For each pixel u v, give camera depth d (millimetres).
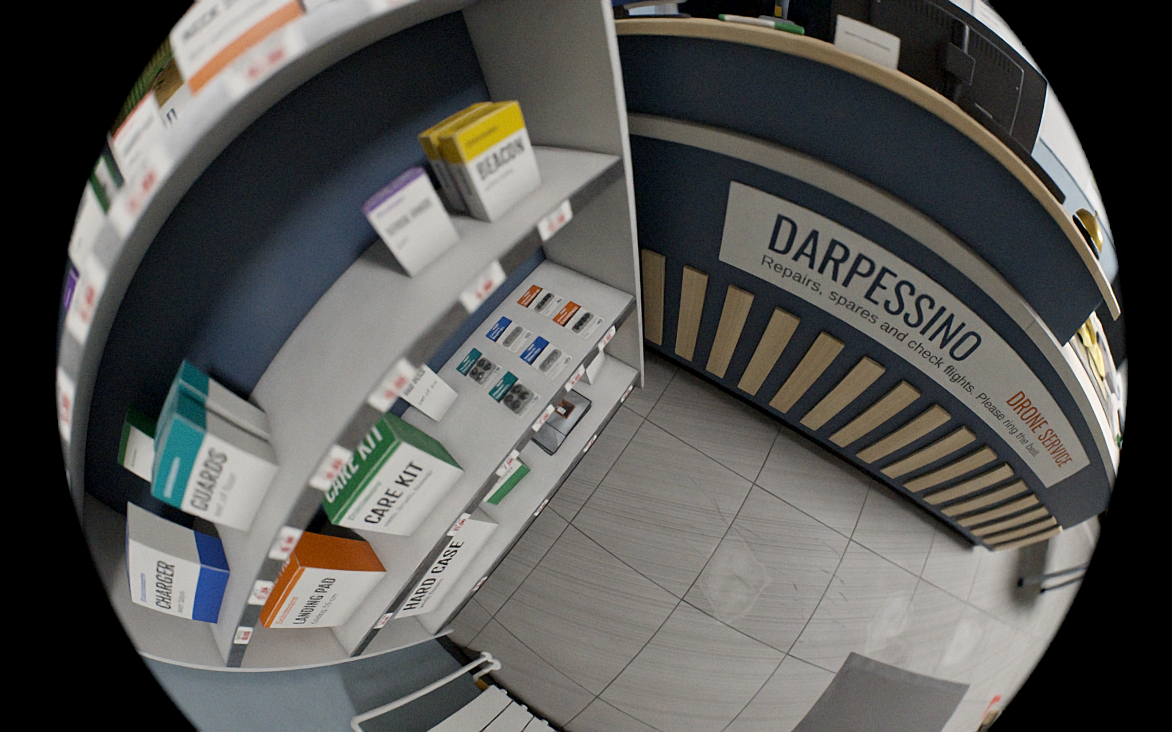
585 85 379
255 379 364
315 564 359
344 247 431
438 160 371
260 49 56
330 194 363
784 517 901
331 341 367
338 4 78
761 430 1064
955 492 515
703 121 425
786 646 672
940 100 123
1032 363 192
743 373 939
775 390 890
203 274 223
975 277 239
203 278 225
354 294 409
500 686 730
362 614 474
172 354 199
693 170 531
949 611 464
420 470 508
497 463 623
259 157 227
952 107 115
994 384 296
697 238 664
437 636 761
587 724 635
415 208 338
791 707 529
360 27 143
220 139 123
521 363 732
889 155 259
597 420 1040
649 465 1078
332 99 271
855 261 433
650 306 970
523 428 653
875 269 412
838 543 804
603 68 339
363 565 478
